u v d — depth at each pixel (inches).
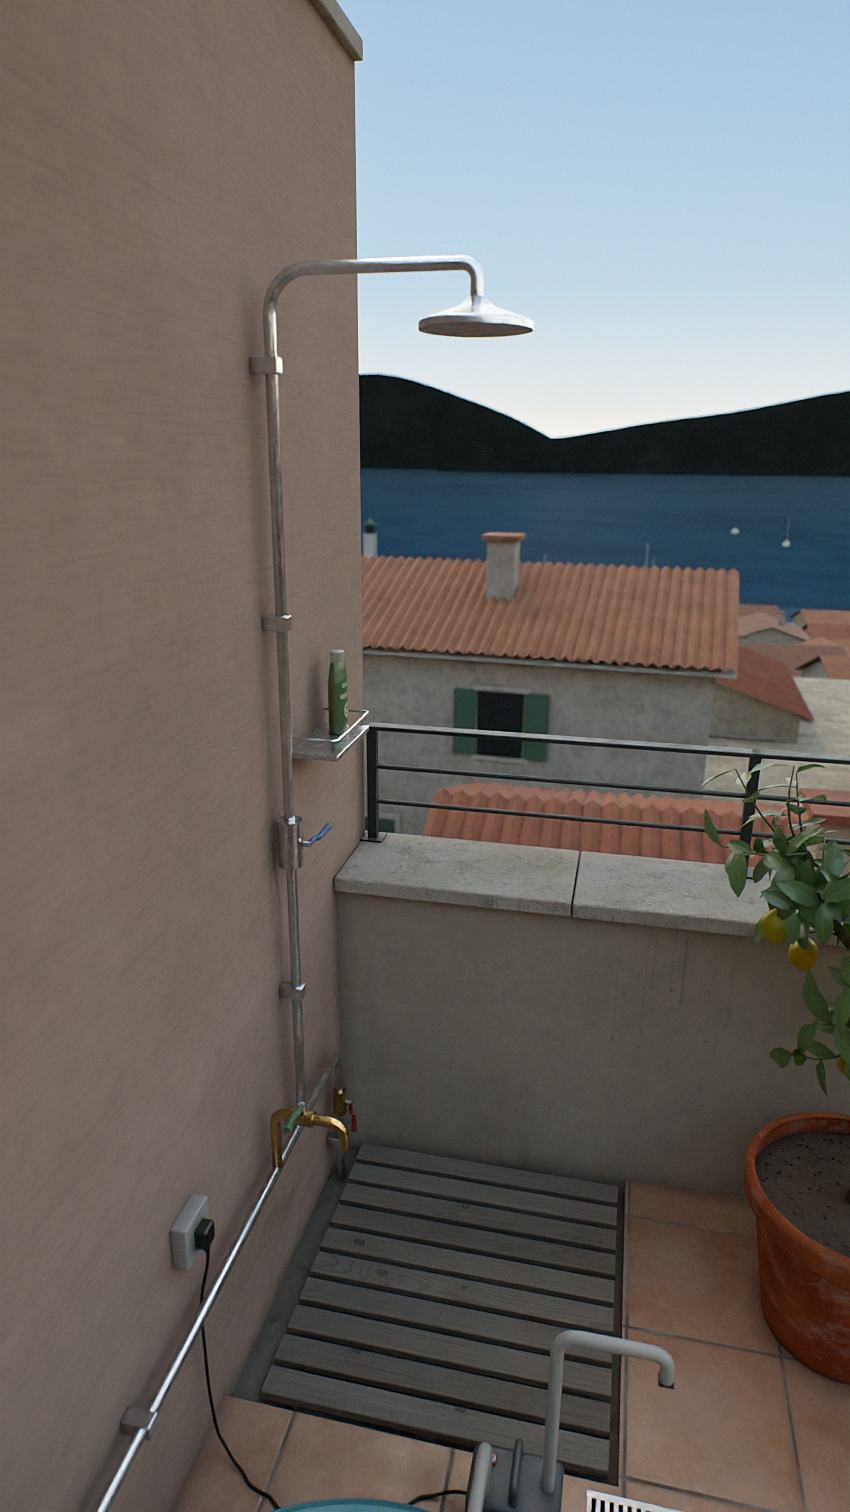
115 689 49.24
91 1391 52.41
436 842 98.84
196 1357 66.68
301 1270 85.79
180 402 53.74
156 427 51.32
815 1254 69.05
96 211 44.34
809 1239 69.61
